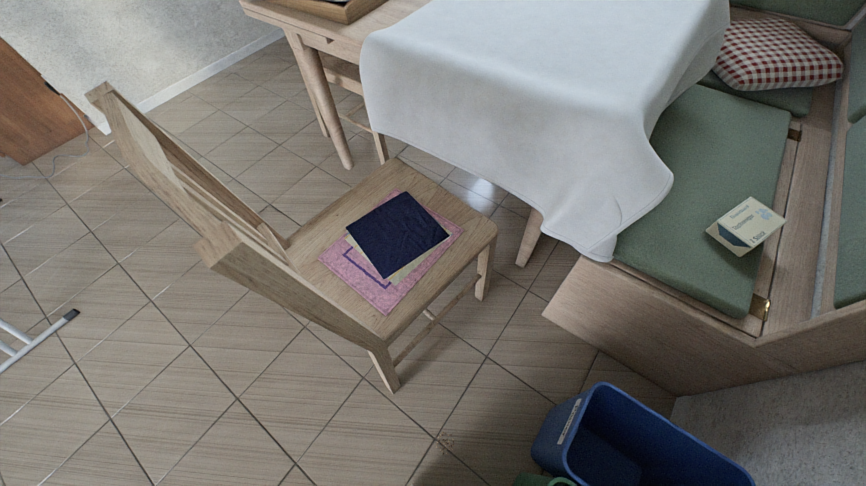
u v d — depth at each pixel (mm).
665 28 744
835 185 785
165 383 1095
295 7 915
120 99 431
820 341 560
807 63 996
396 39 767
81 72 1685
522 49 739
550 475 908
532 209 974
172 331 1196
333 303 466
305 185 1572
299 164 1655
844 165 741
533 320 1154
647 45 709
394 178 943
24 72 1611
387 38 772
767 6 1165
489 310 1182
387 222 846
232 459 965
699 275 721
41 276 1358
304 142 1749
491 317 1167
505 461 931
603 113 577
